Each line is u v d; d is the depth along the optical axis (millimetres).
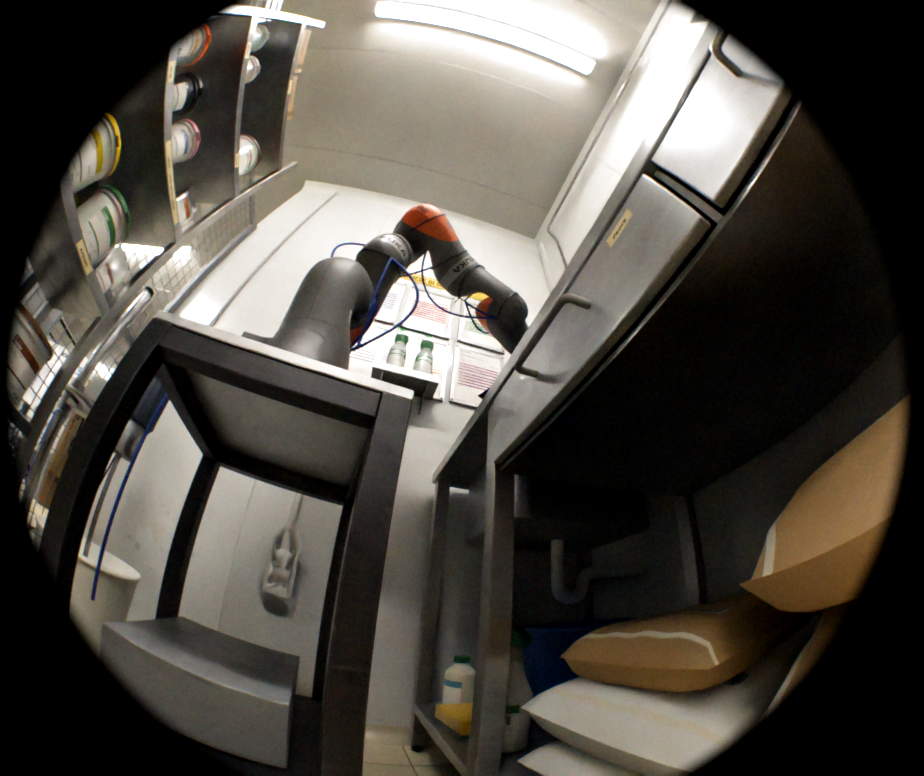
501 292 926
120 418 235
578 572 963
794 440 463
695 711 130
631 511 734
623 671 234
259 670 264
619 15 867
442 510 943
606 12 876
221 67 429
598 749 170
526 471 557
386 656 709
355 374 386
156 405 634
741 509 561
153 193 488
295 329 543
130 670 118
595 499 725
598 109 1519
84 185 244
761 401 357
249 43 397
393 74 1434
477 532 803
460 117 1703
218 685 171
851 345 233
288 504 889
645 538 850
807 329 241
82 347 375
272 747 148
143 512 666
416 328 1488
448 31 1168
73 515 146
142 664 134
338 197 2132
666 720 141
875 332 198
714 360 309
